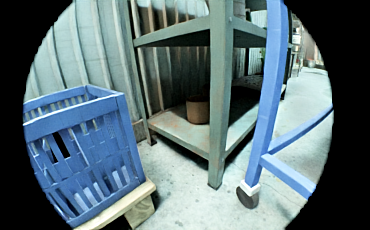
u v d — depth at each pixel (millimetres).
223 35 256
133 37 528
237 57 1329
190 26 305
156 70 724
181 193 438
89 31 468
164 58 745
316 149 538
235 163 540
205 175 499
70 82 471
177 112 728
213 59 291
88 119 225
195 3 789
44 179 187
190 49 849
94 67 518
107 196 287
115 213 280
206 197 416
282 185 414
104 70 542
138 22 580
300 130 358
